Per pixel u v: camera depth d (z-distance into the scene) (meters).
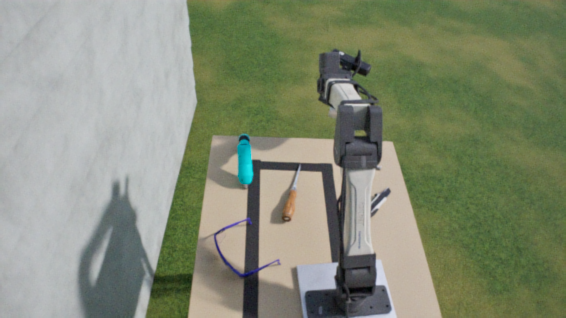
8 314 0.735
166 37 1.857
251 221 1.075
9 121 0.725
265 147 1.272
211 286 0.938
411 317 0.915
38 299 0.860
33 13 0.769
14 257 0.766
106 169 1.244
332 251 1.027
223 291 0.932
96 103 1.145
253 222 1.073
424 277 0.990
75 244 1.043
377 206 1.124
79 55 1.014
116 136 1.319
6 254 0.727
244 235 1.043
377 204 1.134
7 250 0.731
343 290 0.854
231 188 1.148
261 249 1.018
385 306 0.909
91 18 1.049
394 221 1.106
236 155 1.239
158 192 1.908
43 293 0.882
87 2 1.020
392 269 1.001
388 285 0.970
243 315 0.895
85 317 1.103
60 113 0.932
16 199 0.764
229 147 1.261
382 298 0.922
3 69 0.700
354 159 0.802
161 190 1.956
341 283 0.834
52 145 0.900
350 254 0.819
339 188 1.176
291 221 1.084
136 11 1.409
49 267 0.913
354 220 0.819
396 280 0.980
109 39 1.195
